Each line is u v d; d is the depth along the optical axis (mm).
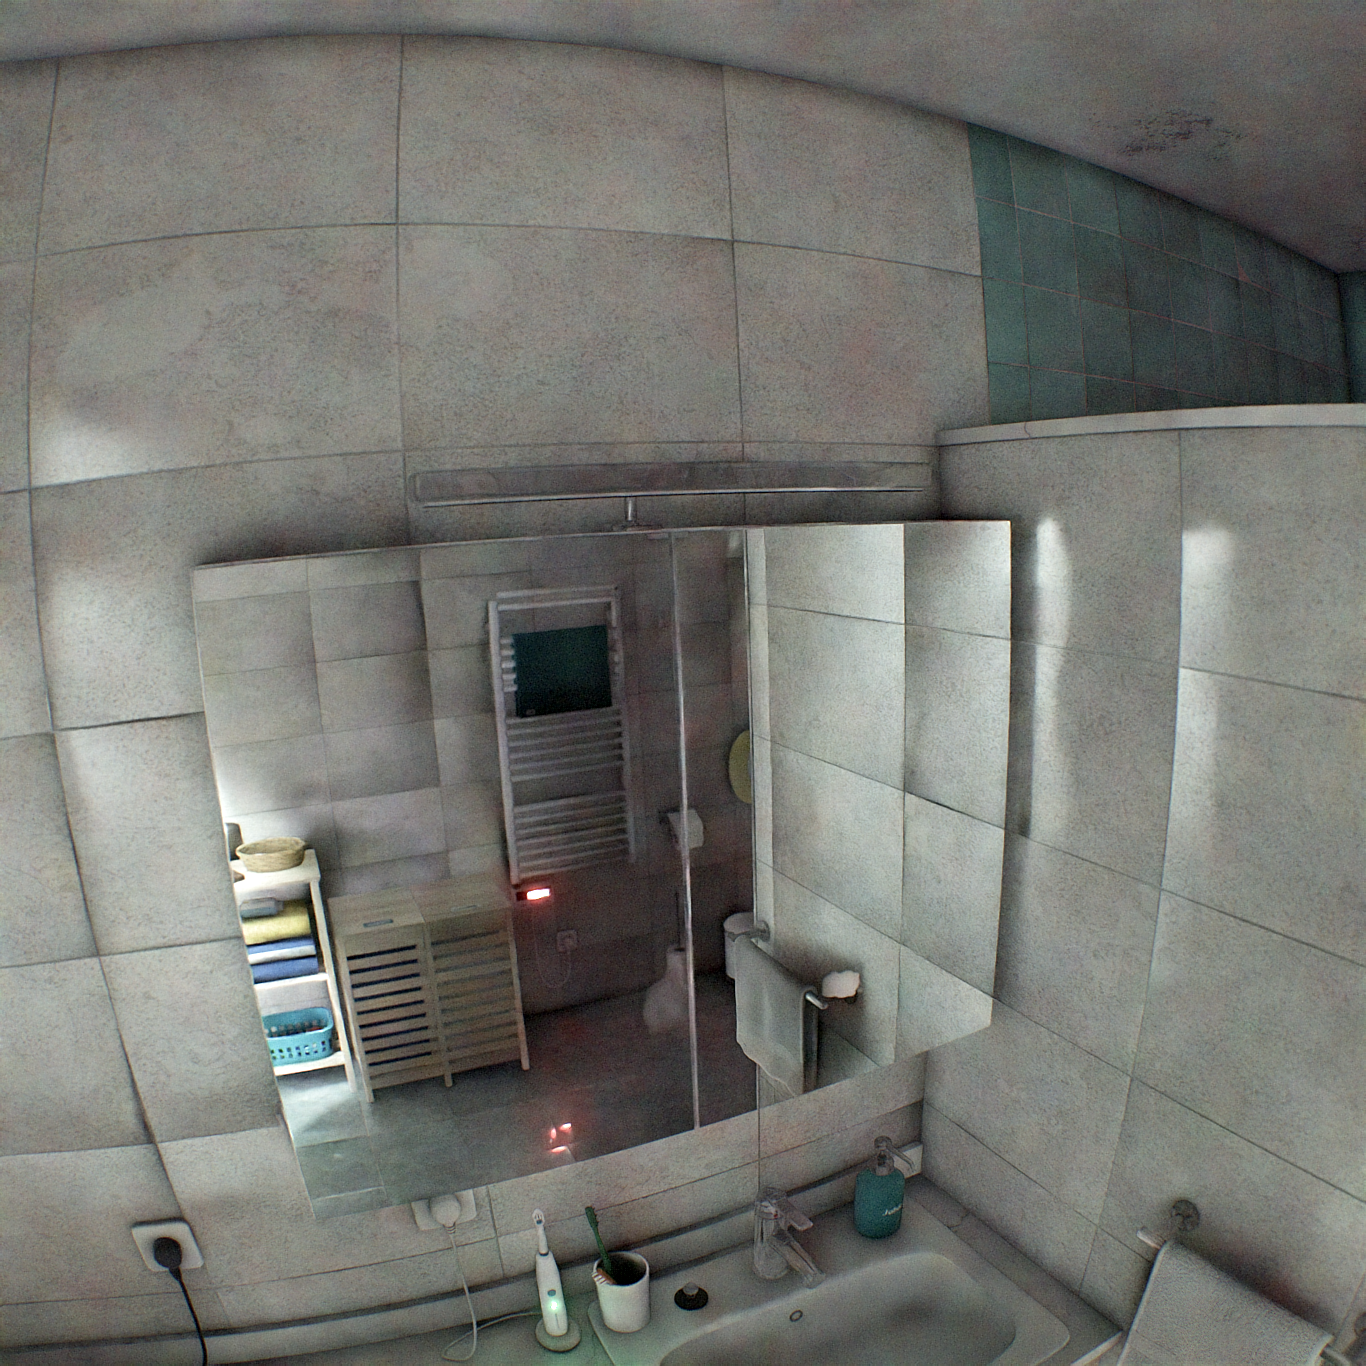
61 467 812
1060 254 1285
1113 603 1004
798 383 1137
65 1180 902
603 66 963
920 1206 1351
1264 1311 733
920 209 1170
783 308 1112
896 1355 1172
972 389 1249
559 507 1041
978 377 1251
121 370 820
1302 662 785
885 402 1194
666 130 1010
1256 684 840
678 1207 1274
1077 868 1100
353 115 862
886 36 926
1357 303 1631
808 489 896
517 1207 1164
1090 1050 1094
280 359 889
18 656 823
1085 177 1288
